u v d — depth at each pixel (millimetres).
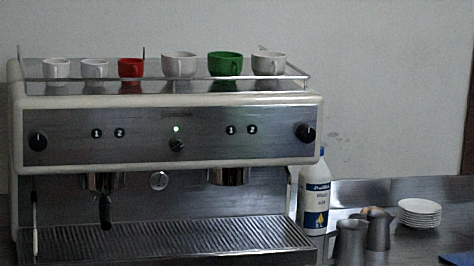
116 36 2438
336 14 2587
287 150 2078
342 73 2639
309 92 2090
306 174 2462
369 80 2668
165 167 2015
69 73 2157
